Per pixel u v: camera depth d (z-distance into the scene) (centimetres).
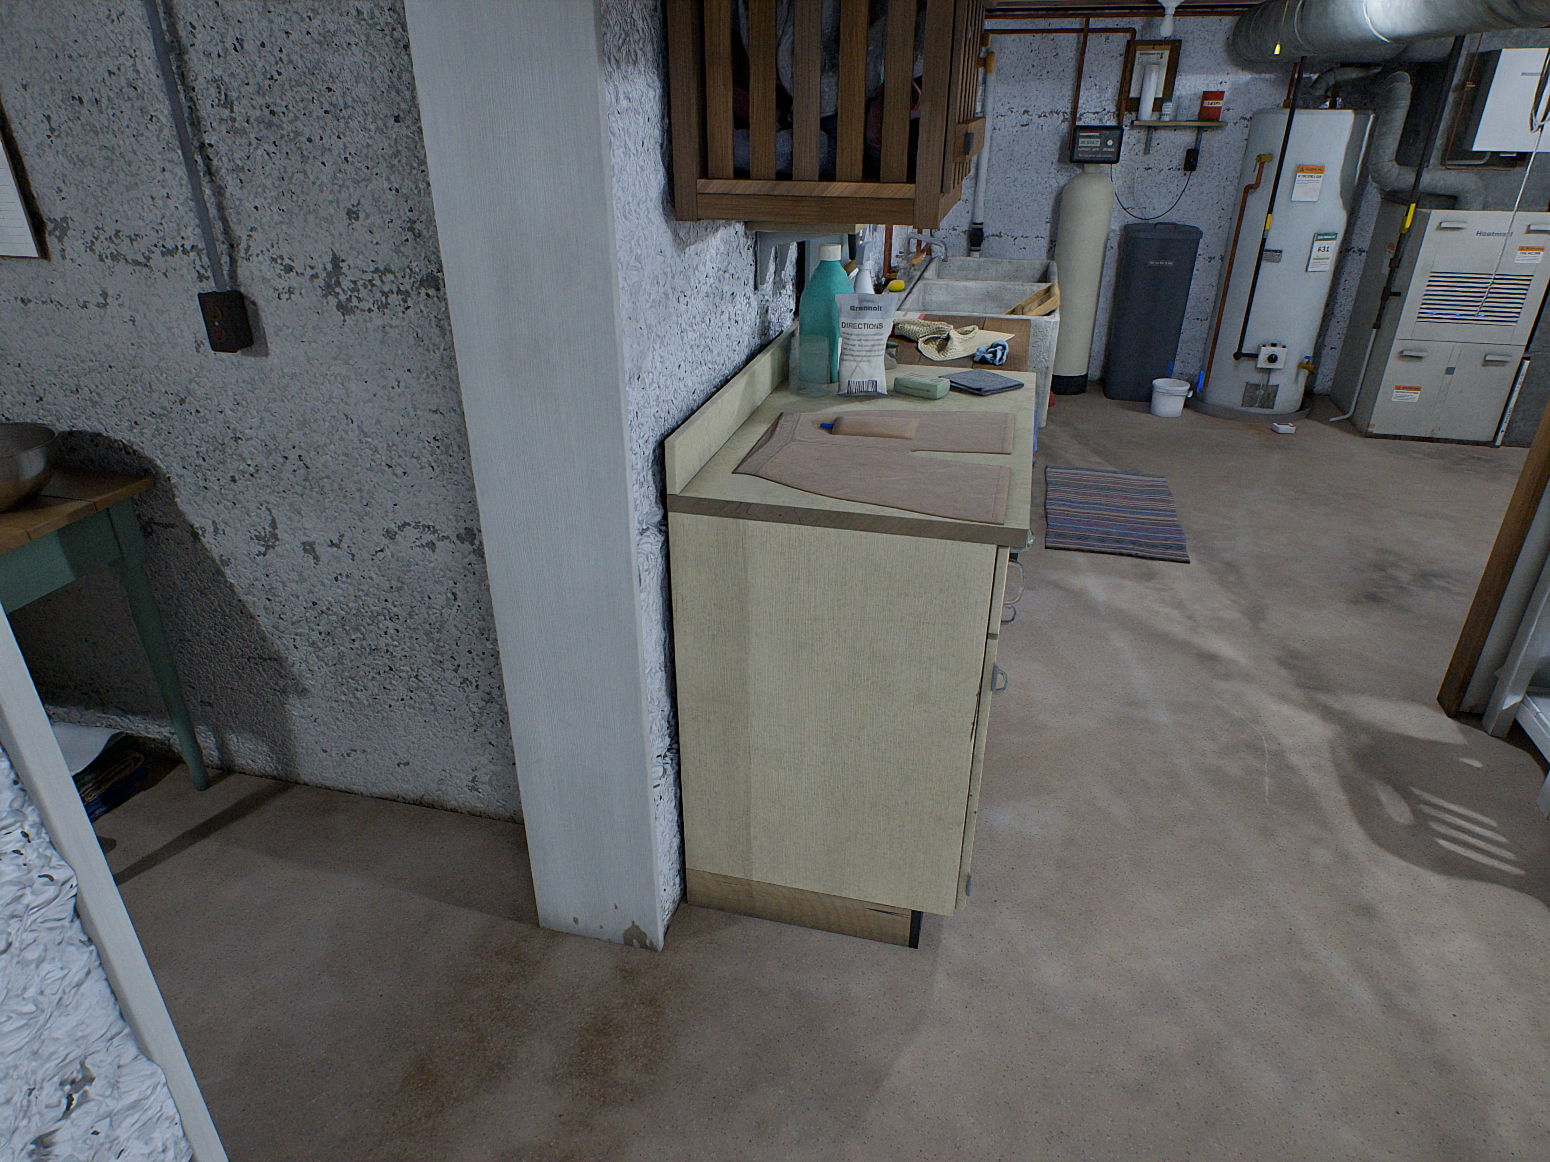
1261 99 484.3
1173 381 506.8
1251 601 321.1
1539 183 428.0
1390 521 380.7
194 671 227.3
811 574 159.9
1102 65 494.4
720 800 186.5
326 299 175.8
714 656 171.9
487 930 195.2
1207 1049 171.2
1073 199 495.7
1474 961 188.6
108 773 227.7
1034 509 391.2
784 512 156.1
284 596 209.8
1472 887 206.1
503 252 134.3
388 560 198.8
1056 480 417.3
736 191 145.6
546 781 177.2
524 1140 156.3
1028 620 309.4
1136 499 398.9
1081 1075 166.7
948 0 128.1
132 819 224.7
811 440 182.8
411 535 195.2
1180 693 272.1
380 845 217.1
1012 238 539.9
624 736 167.9
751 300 205.3
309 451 190.9
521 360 140.9
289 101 161.0
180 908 200.4
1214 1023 176.0
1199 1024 175.8
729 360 194.3
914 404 205.1
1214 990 182.4
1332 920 197.8
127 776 232.6
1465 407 454.2
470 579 195.9
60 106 171.5
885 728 169.8
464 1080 165.7
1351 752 248.0
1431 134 417.8
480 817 225.5
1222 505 395.2
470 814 226.0
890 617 159.8
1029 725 258.4
